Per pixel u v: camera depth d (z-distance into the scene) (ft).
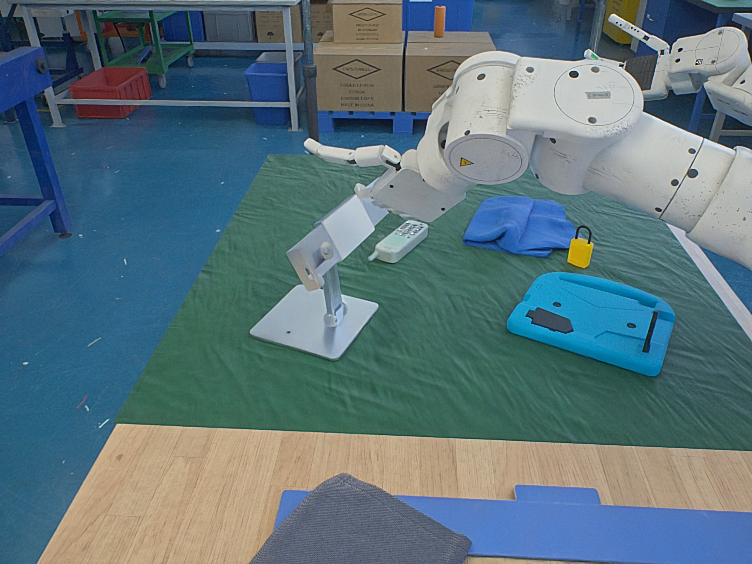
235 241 3.843
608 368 2.815
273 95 13.667
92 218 10.116
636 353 2.822
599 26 5.359
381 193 2.249
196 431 2.498
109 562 2.012
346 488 2.205
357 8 13.232
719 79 3.297
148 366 2.836
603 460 2.365
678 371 2.796
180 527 2.122
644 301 3.210
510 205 4.040
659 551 2.015
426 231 3.843
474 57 1.854
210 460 2.371
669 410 2.587
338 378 2.763
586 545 2.034
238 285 3.415
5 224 9.943
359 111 13.332
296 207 4.252
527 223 3.918
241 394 2.677
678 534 2.067
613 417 2.554
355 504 2.149
